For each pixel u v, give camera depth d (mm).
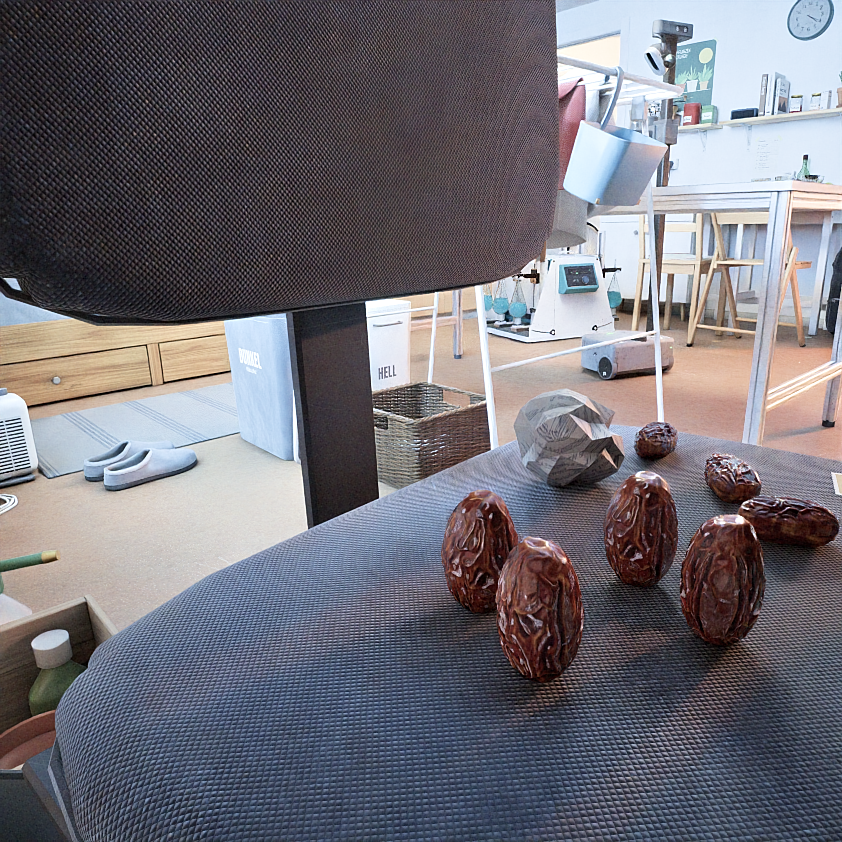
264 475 1801
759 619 253
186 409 2471
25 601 1197
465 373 2990
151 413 2428
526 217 463
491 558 244
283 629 254
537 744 193
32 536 1460
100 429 2242
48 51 228
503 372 2992
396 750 193
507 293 4040
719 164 4293
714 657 231
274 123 299
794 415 2236
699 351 3380
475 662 231
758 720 200
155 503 1629
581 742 193
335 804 176
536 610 203
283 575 296
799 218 3710
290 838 166
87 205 245
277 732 202
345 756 192
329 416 415
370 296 376
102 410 2486
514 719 203
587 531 329
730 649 235
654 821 166
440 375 2961
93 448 2043
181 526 1498
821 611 256
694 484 383
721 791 175
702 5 4145
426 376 2948
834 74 3698
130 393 2769
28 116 226
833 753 186
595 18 4705
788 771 180
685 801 172
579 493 375
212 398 2626
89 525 1512
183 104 266
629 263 4563
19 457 1761
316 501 417
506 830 166
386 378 2073
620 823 166
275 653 240
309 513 422
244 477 1790
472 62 398
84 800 193
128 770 192
